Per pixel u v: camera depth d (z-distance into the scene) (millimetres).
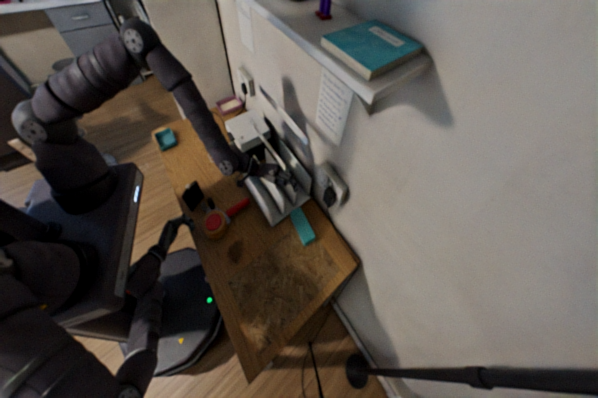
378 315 980
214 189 1024
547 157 315
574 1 246
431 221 532
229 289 790
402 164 538
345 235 943
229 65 1347
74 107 534
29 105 513
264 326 735
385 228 693
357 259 895
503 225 400
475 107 365
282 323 745
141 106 2462
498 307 473
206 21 1122
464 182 429
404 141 507
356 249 909
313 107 763
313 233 909
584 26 247
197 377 1221
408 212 584
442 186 471
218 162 665
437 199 494
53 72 2407
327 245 918
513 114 328
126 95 2547
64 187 582
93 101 547
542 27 273
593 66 253
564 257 344
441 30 362
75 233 588
